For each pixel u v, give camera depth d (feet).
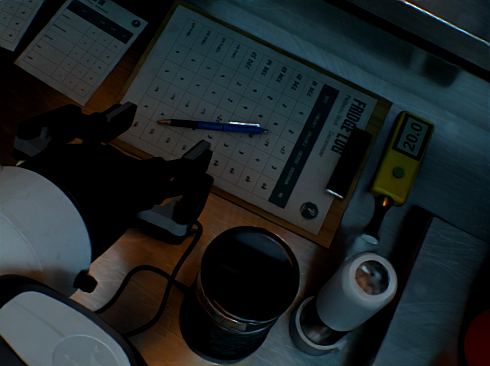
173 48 3.628
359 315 2.654
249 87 3.613
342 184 3.472
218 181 3.438
